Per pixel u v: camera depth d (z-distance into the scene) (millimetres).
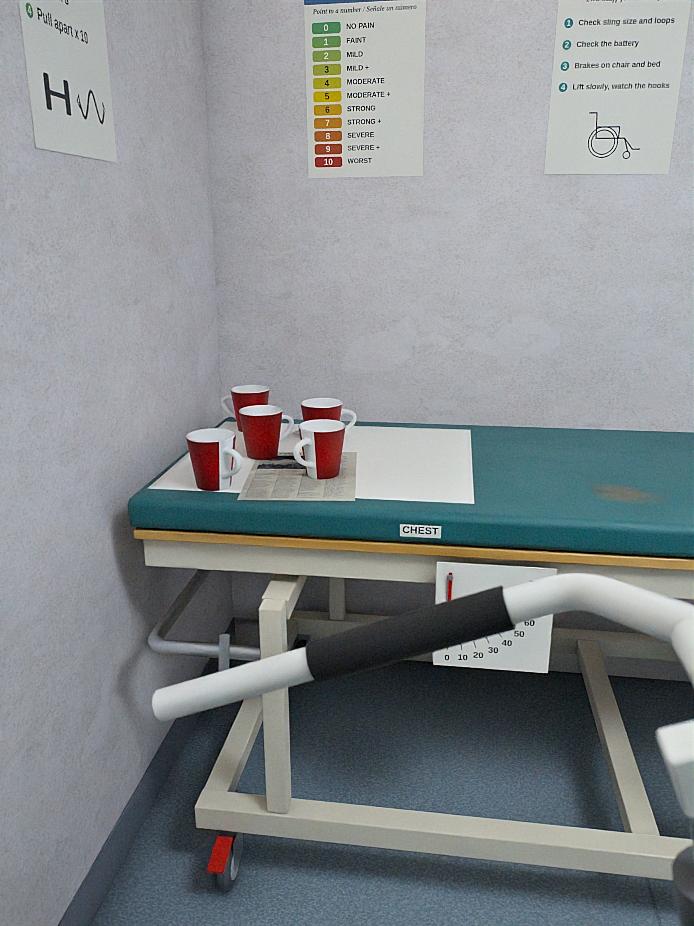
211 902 1445
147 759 1653
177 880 1493
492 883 1484
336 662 658
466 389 1976
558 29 1703
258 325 2003
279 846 1573
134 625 1554
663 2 1661
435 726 1944
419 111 1793
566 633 2046
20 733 1148
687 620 503
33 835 1198
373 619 2120
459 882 1487
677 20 1667
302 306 1972
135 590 1551
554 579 622
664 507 1312
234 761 1572
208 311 1938
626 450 1637
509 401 1970
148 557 1410
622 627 2115
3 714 1101
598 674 1870
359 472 1497
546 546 1275
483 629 629
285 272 1952
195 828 1620
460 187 1832
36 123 1122
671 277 1826
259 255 1948
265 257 1947
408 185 1847
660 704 2031
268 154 1871
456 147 1807
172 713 704
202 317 1894
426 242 1881
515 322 1908
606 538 1254
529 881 1489
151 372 1588
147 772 1646
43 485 1184
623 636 2031
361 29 1759
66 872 1311
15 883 1152
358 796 1708
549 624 1306
